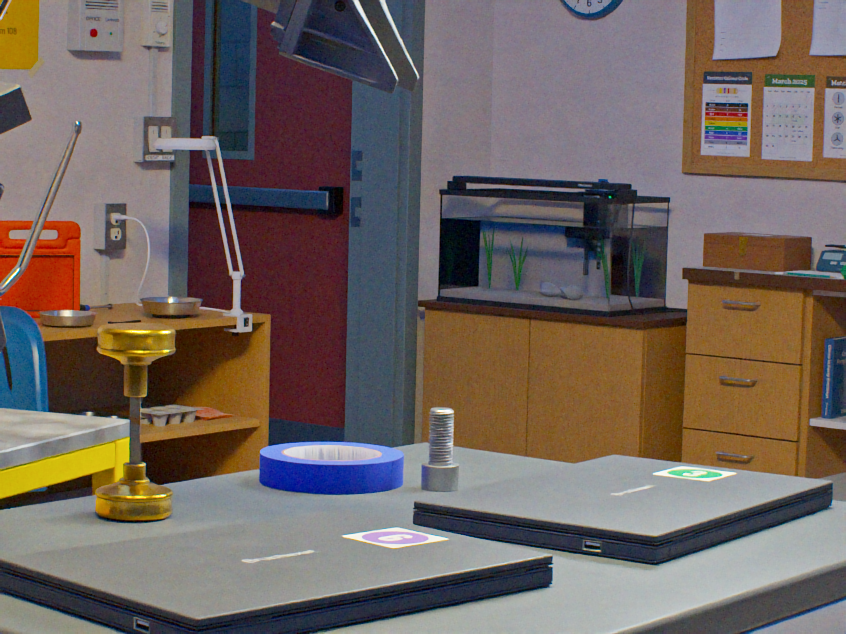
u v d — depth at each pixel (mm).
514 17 6595
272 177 7256
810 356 5725
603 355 6009
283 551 1380
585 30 6436
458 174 6568
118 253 5507
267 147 7262
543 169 6563
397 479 1743
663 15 6262
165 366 5525
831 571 1473
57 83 5298
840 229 5947
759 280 5753
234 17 9479
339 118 7057
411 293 6420
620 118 6378
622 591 1381
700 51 6176
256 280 7330
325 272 7134
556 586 1392
